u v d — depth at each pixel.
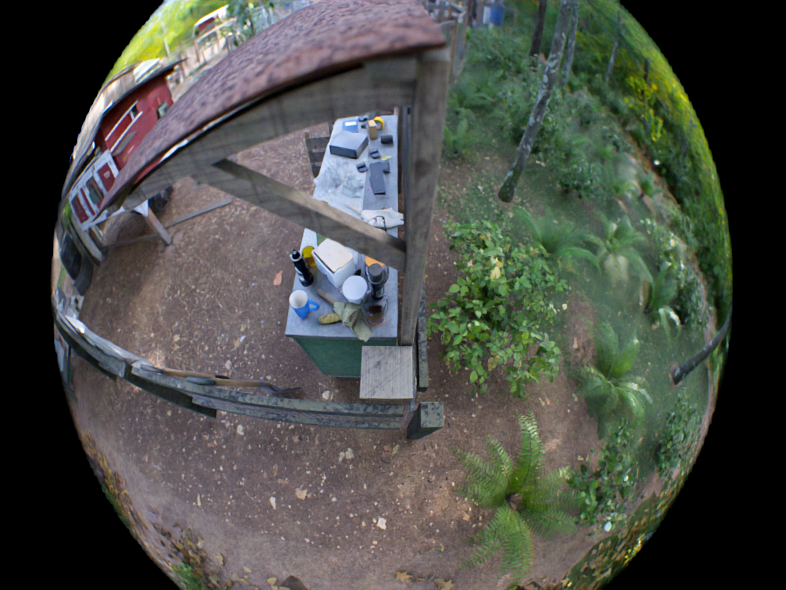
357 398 1.893
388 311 1.268
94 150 1.191
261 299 2.282
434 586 1.220
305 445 1.721
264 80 0.276
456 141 2.837
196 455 1.603
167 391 1.266
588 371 1.751
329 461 1.674
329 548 1.369
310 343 1.351
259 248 2.561
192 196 3.057
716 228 2.026
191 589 0.715
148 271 2.468
